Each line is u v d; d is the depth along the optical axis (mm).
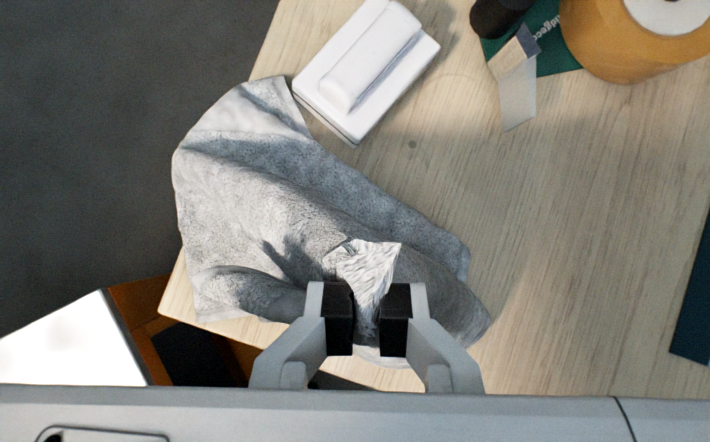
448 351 132
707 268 392
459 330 300
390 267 147
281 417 107
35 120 1233
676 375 386
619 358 384
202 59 1279
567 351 381
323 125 378
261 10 1302
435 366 127
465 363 128
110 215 1230
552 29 397
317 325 141
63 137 1235
